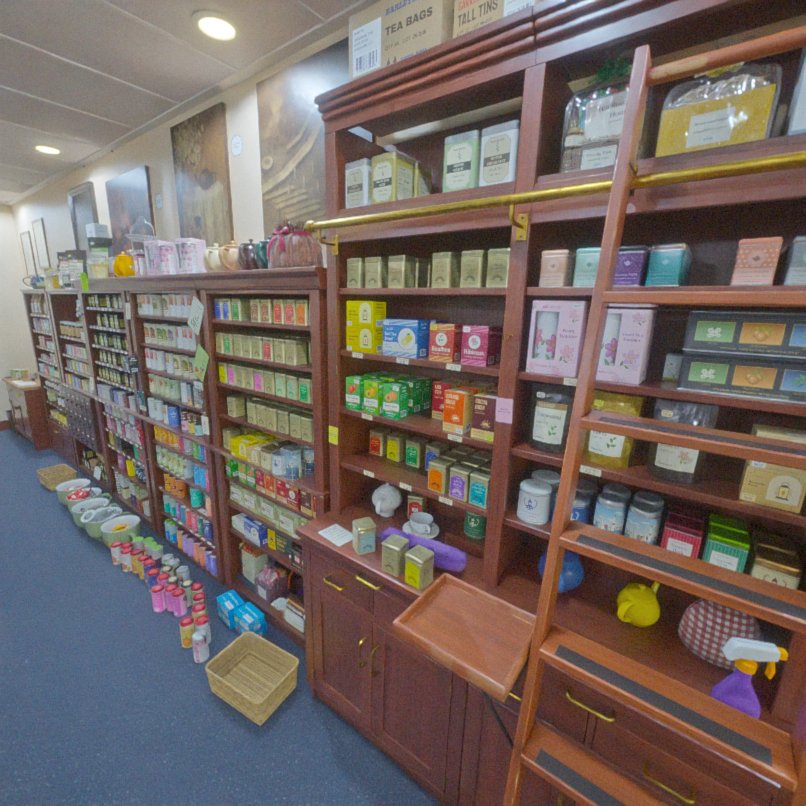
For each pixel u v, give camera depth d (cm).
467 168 115.5
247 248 189.1
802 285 78.0
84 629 218.6
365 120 129.3
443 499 139.3
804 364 81.0
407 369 172.8
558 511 85.2
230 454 216.4
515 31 95.6
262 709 169.0
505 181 109.8
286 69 183.4
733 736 69.1
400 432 174.0
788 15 90.1
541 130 100.3
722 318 87.5
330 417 164.4
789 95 92.8
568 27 90.5
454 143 116.4
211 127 224.5
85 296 322.5
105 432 345.9
